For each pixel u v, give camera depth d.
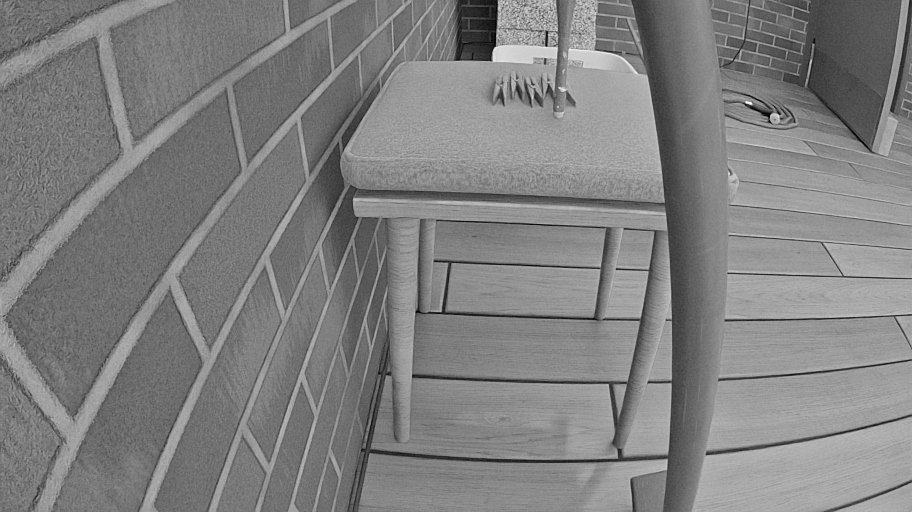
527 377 0.779
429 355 0.819
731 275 0.966
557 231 1.096
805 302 0.886
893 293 0.885
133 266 0.202
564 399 0.741
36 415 0.129
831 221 1.144
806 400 0.687
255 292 0.345
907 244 1.054
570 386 0.761
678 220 0.154
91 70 0.156
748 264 0.994
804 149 1.543
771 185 1.294
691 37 0.114
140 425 0.201
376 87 0.685
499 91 0.506
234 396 0.308
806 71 2.241
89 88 0.157
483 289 0.948
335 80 0.498
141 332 0.208
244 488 0.311
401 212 0.452
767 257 1.014
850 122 1.787
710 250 0.154
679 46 0.116
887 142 1.562
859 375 0.708
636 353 0.563
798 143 1.585
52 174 0.143
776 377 0.738
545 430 0.697
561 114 0.454
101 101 0.167
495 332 0.859
